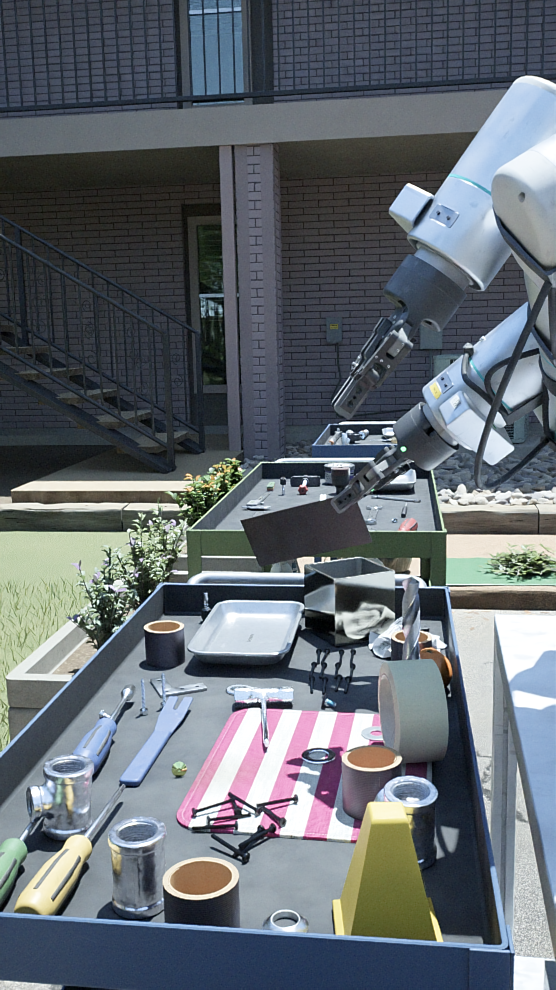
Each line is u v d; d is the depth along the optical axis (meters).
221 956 0.625
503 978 0.596
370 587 1.327
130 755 0.994
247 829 0.834
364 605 1.327
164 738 1.017
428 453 1.111
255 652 1.213
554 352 0.865
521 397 1.055
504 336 1.047
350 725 1.049
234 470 3.890
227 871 0.695
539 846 0.880
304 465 2.711
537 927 1.946
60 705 1.044
